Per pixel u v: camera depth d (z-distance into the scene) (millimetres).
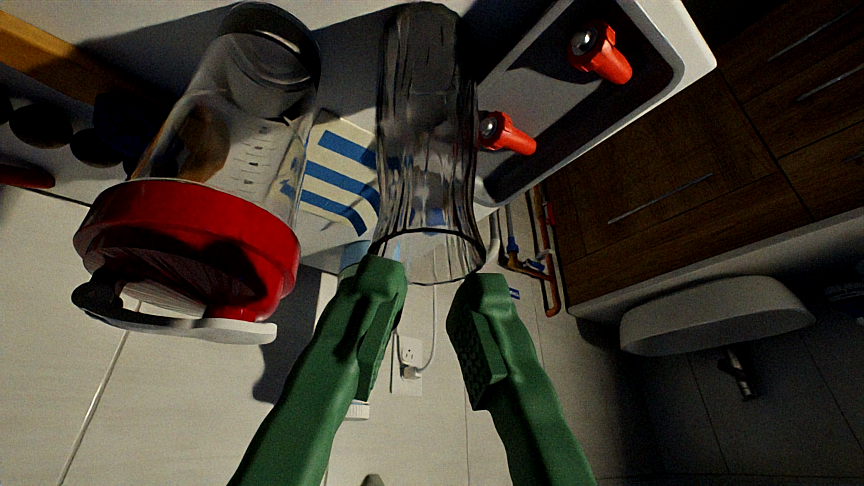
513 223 1237
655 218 1095
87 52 310
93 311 173
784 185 878
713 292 950
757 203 908
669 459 1229
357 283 120
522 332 128
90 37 299
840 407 982
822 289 1010
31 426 411
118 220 162
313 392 95
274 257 194
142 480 447
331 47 310
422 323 820
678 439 1226
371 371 106
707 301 950
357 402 485
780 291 882
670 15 294
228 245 179
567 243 1318
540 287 1187
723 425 1149
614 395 1217
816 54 913
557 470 94
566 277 1277
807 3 963
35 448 407
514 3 283
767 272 980
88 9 282
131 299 508
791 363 1075
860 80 834
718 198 978
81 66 301
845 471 945
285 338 619
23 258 459
